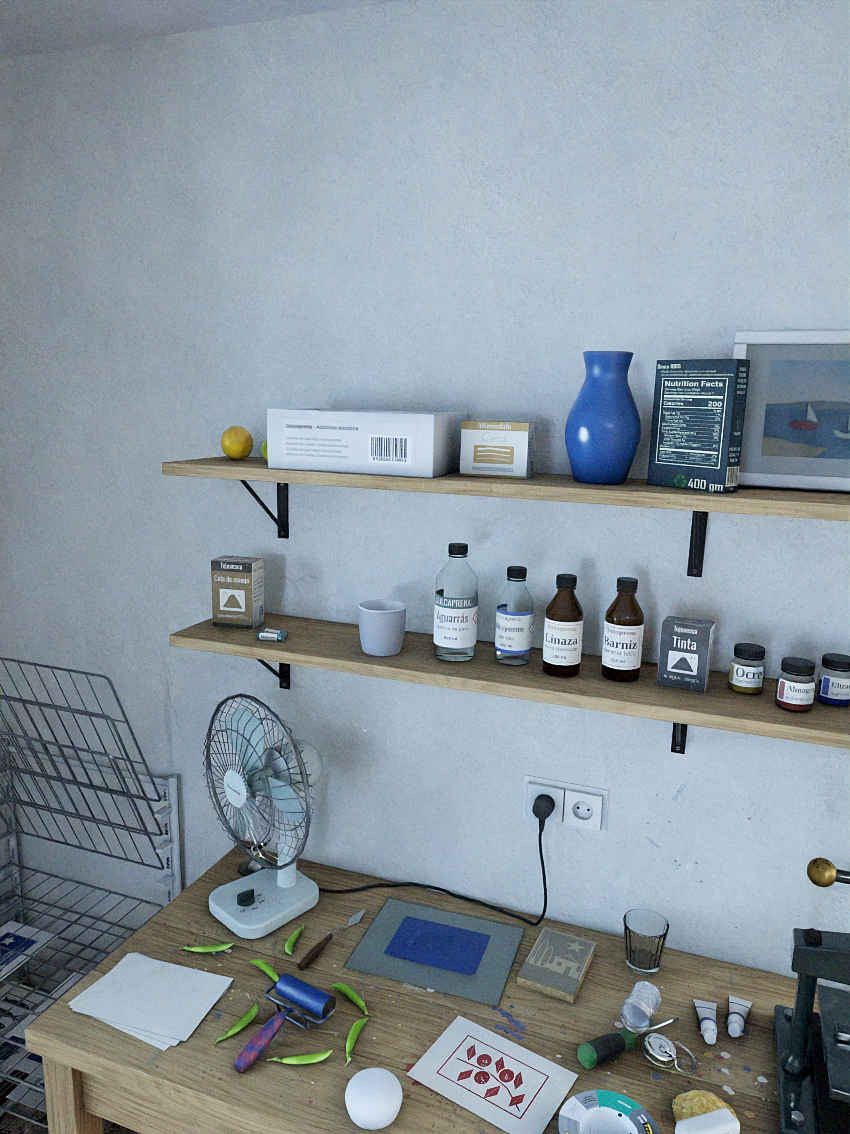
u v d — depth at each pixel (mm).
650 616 1444
